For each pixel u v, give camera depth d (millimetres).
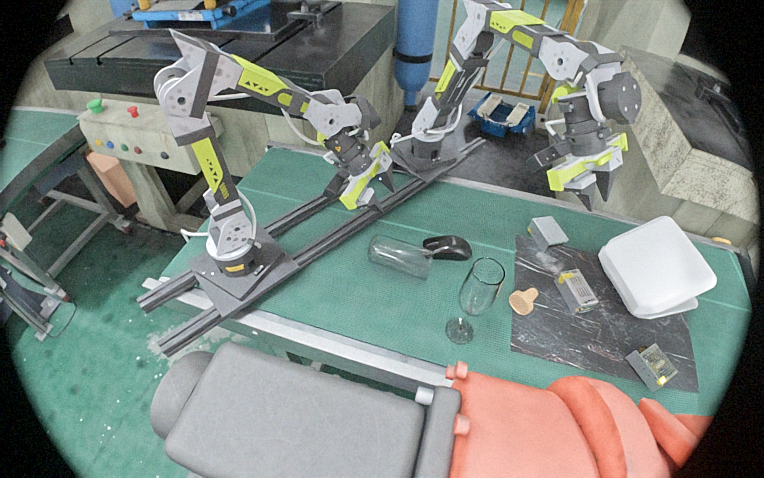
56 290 1521
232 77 446
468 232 859
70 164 1364
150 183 1698
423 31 1884
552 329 680
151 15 1122
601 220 898
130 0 2264
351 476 219
